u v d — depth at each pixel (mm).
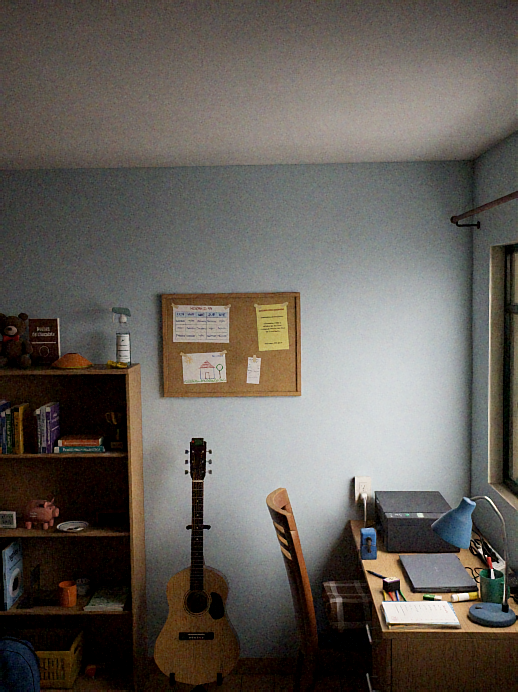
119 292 3519
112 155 3160
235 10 1544
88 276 3518
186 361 3515
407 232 3453
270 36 1704
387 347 3496
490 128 2742
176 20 1595
